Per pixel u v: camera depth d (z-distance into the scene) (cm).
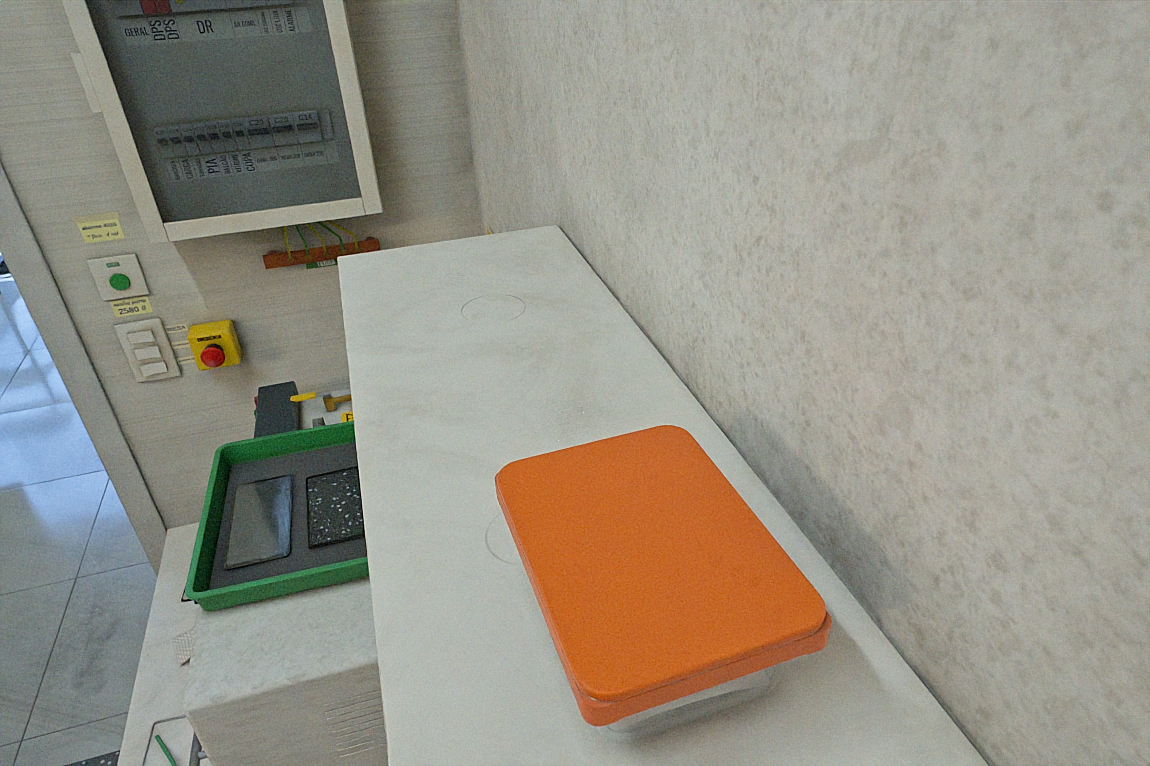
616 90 59.7
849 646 36.8
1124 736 25.3
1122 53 21.0
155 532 155.9
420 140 133.2
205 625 80.4
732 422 50.7
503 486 38.5
